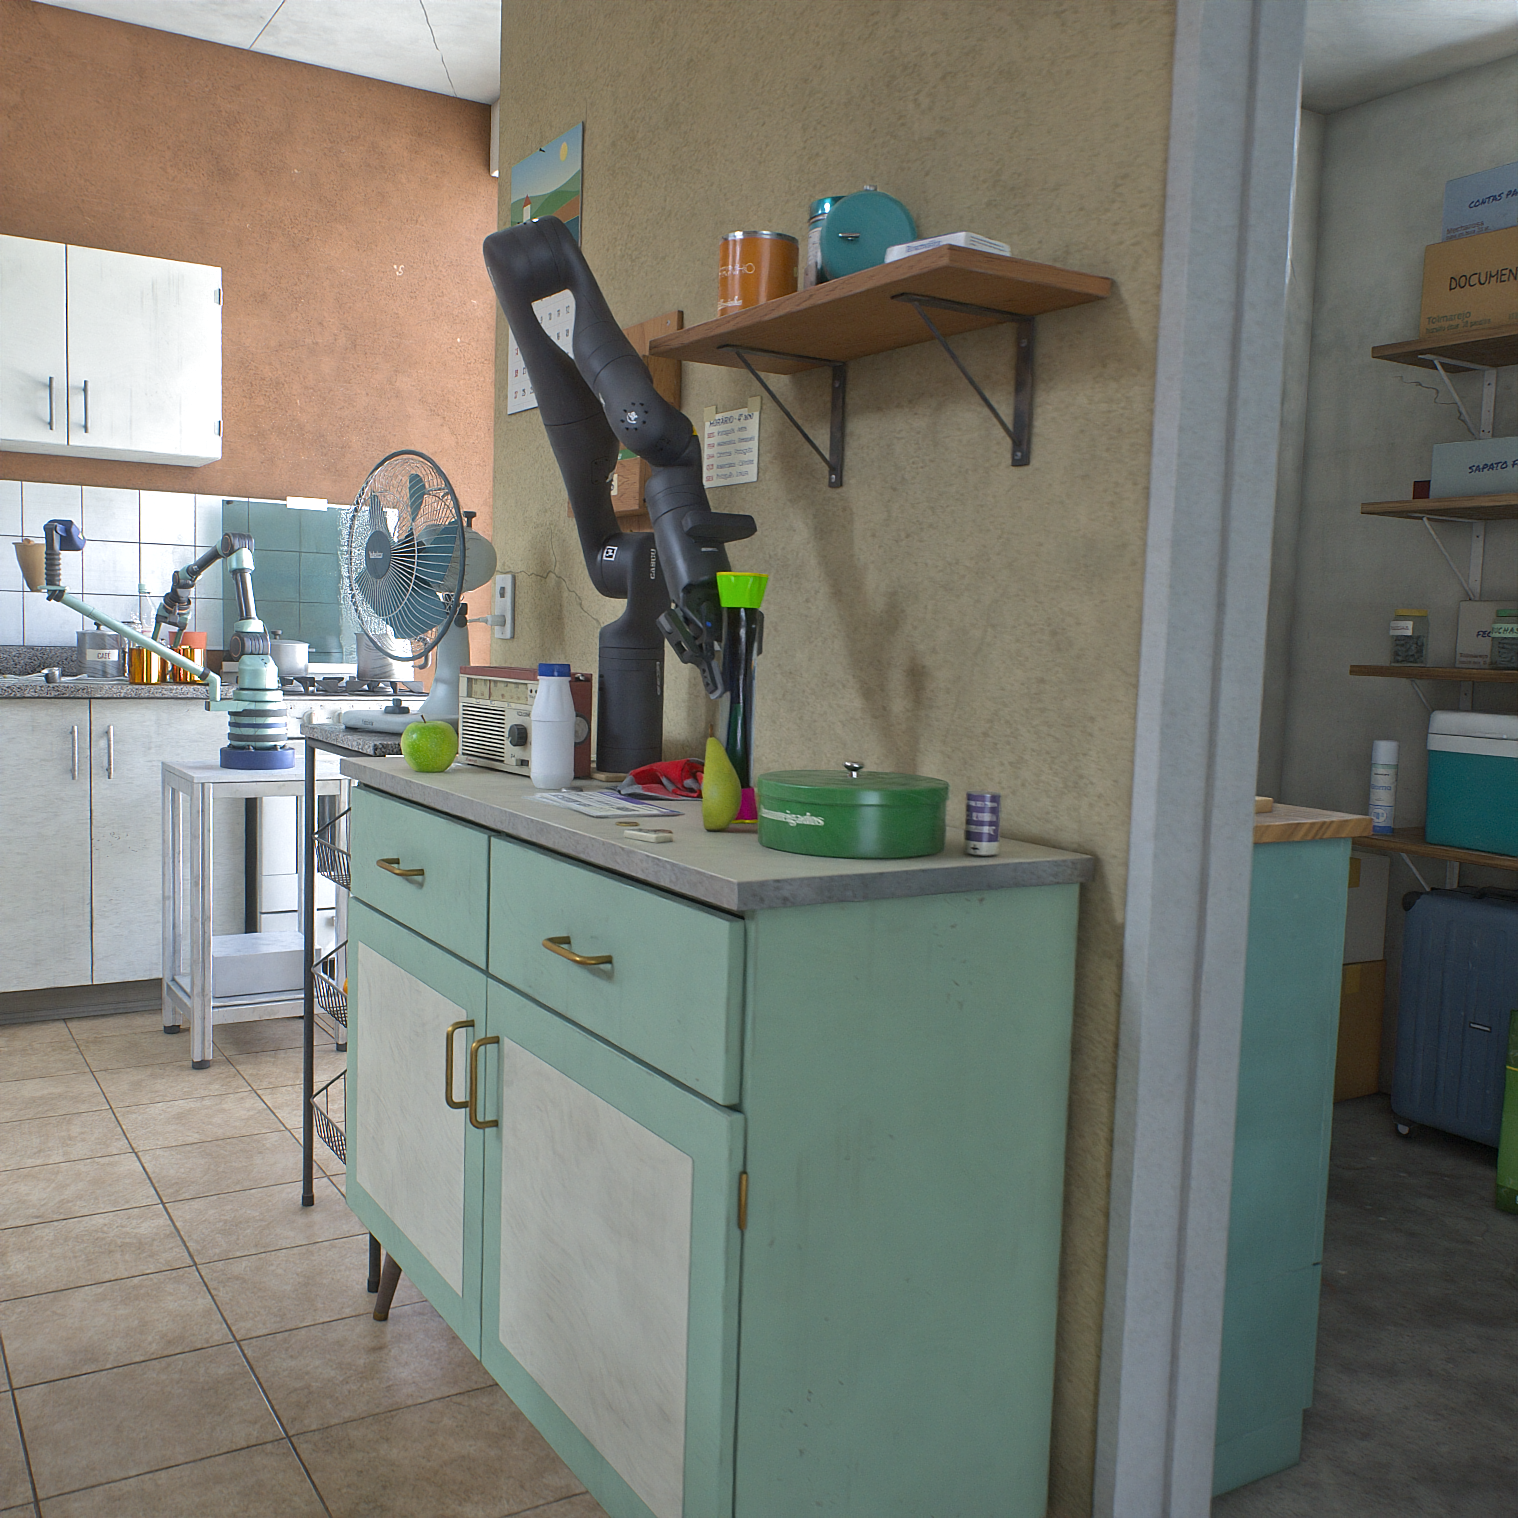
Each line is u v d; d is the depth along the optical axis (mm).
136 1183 2785
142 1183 2786
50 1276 2385
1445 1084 3169
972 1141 1426
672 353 1793
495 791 1847
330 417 4574
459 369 4774
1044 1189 1483
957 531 1639
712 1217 1307
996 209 1573
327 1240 2561
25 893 3738
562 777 1887
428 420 4737
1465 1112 3130
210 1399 2027
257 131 4385
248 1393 2046
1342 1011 3508
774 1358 1326
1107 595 1447
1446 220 3159
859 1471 1391
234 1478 1844
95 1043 3677
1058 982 1466
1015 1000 1438
